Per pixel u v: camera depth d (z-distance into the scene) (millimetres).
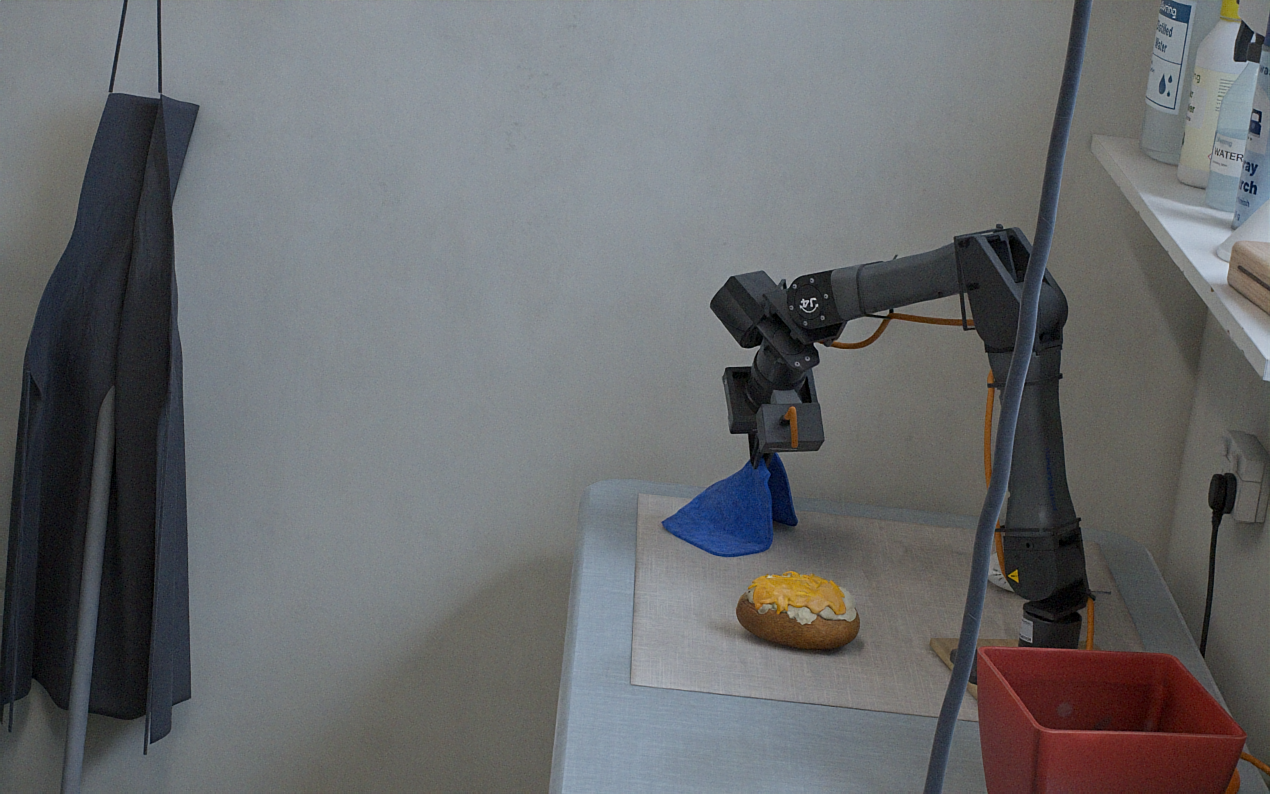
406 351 3511
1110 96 3406
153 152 3357
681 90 3414
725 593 3099
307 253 3479
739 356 3504
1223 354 3363
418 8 3393
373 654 3622
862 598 3131
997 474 2338
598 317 3494
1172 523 3546
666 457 3542
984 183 3438
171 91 3427
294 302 3496
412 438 3541
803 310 3041
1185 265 2666
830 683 2871
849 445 3533
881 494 3550
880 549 3303
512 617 3604
